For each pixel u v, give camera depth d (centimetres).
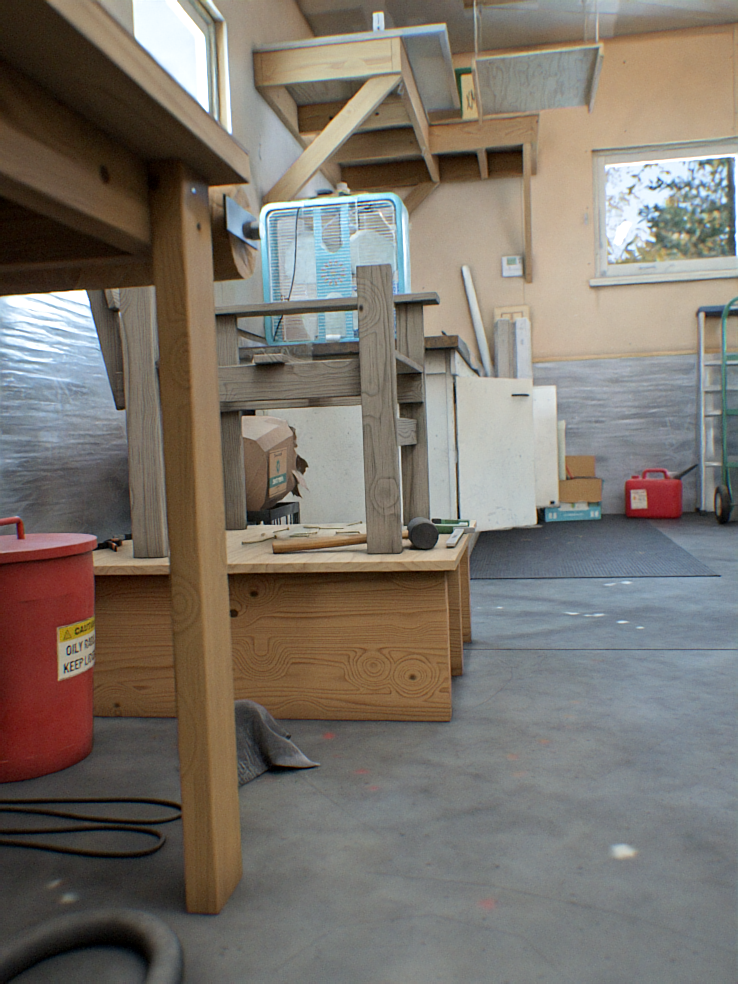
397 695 168.5
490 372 552.6
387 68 387.4
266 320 360.7
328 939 96.2
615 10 505.0
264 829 124.1
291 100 447.4
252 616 172.3
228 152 100.1
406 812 127.8
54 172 78.2
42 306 210.9
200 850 101.8
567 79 440.4
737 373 537.1
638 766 141.7
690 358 541.1
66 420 220.4
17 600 142.8
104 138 87.8
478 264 561.6
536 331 558.2
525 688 187.1
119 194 90.8
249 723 149.9
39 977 91.4
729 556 360.9
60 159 79.3
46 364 211.9
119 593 176.7
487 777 139.6
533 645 224.3
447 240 563.9
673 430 545.4
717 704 171.4
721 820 121.2
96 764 152.2
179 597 100.3
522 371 531.3
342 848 117.4
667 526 477.1
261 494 256.3
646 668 198.9
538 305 557.0
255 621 172.3
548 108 479.1
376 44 387.6
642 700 175.7
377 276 170.4
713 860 110.2
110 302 182.6
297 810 130.0
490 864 111.5
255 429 266.8
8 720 144.1
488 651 220.0
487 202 558.3
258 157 401.3
